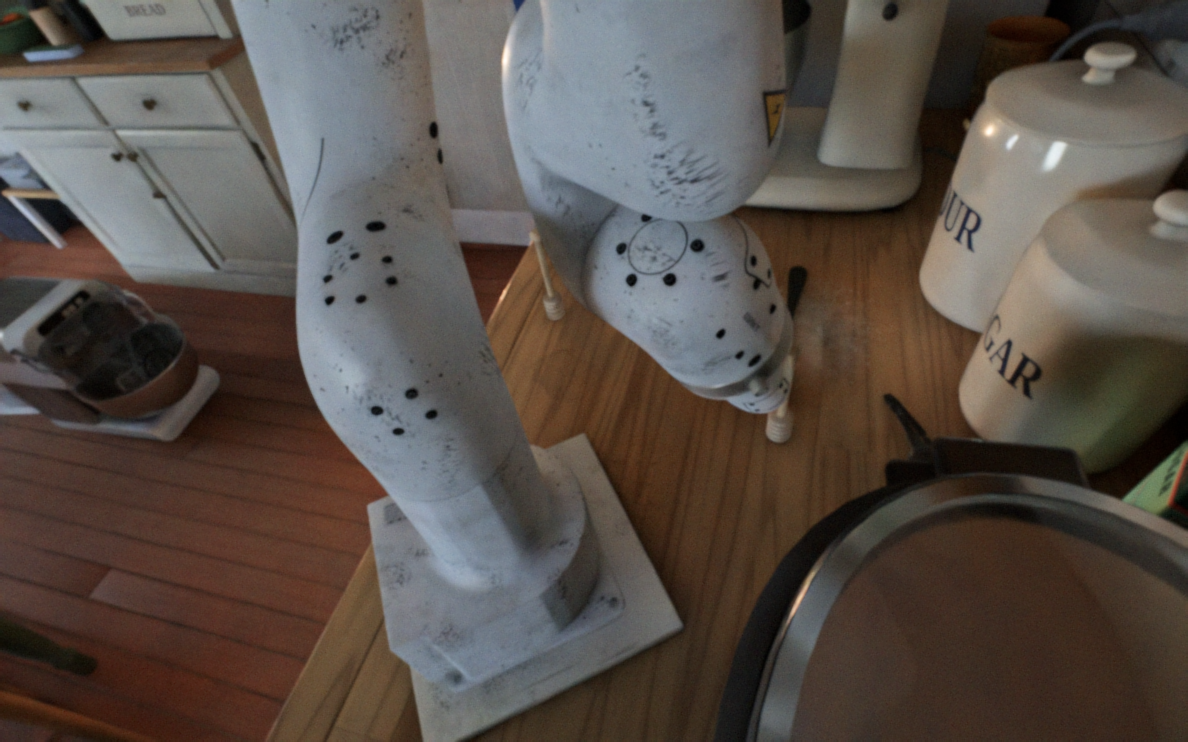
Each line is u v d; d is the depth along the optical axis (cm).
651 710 37.5
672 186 20.8
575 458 50.0
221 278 228.7
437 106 196.3
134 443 184.7
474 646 35.6
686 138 19.3
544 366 58.9
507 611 34.5
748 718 21.6
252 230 201.3
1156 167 40.5
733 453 49.4
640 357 58.1
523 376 58.4
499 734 37.7
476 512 30.3
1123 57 40.2
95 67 162.7
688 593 42.1
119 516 166.4
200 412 190.3
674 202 21.5
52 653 127.9
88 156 194.5
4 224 276.1
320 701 40.4
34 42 180.9
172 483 172.0
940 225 53.3
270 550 152.8
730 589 41.9
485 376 25.9
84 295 164.3
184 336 176.7
